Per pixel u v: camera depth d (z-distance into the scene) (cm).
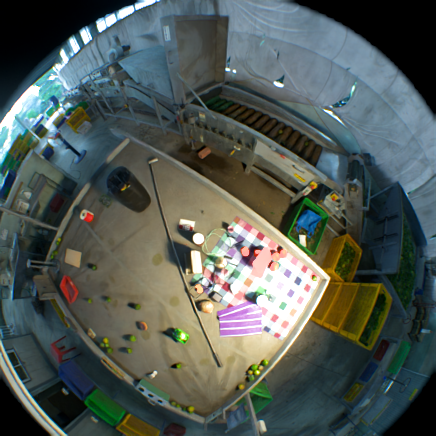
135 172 123.6
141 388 84.3
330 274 158.2
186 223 114.0
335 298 137.6
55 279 104.9
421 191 69.6
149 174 122.8
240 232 113.1
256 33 57.0
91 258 109.5
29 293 162.6
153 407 137.2
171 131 199.3
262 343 98.5
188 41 56.4
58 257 109.2
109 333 98.2
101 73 89.8
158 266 108.9
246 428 127.2
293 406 135.3
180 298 105.0
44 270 101.3
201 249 111.1
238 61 123.4
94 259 109.4
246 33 62.0
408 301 89.3
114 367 84.2
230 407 86.1
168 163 124.6
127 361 93.8
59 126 269.8
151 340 98.6
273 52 83.0
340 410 114.5
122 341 97.4
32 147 262.9
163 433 109.9
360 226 129.0
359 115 93.8
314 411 126.4
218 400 87.8
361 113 88.2
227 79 171.7
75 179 206.8
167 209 116.5
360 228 131.1
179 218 115.2
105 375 145.5
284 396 142.2
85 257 109.6
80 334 89.8
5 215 66.9
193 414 82.0
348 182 102.5
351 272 152.7
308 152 145.2
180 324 101.5
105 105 259.9
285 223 188.2
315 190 198.5
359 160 106.2
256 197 194.4
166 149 210.2
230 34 70.2
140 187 92.3
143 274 107.8
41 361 106.6
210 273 108.0
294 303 103.6
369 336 80.8
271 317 102.1
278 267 108.5
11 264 91.7
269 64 107.9
